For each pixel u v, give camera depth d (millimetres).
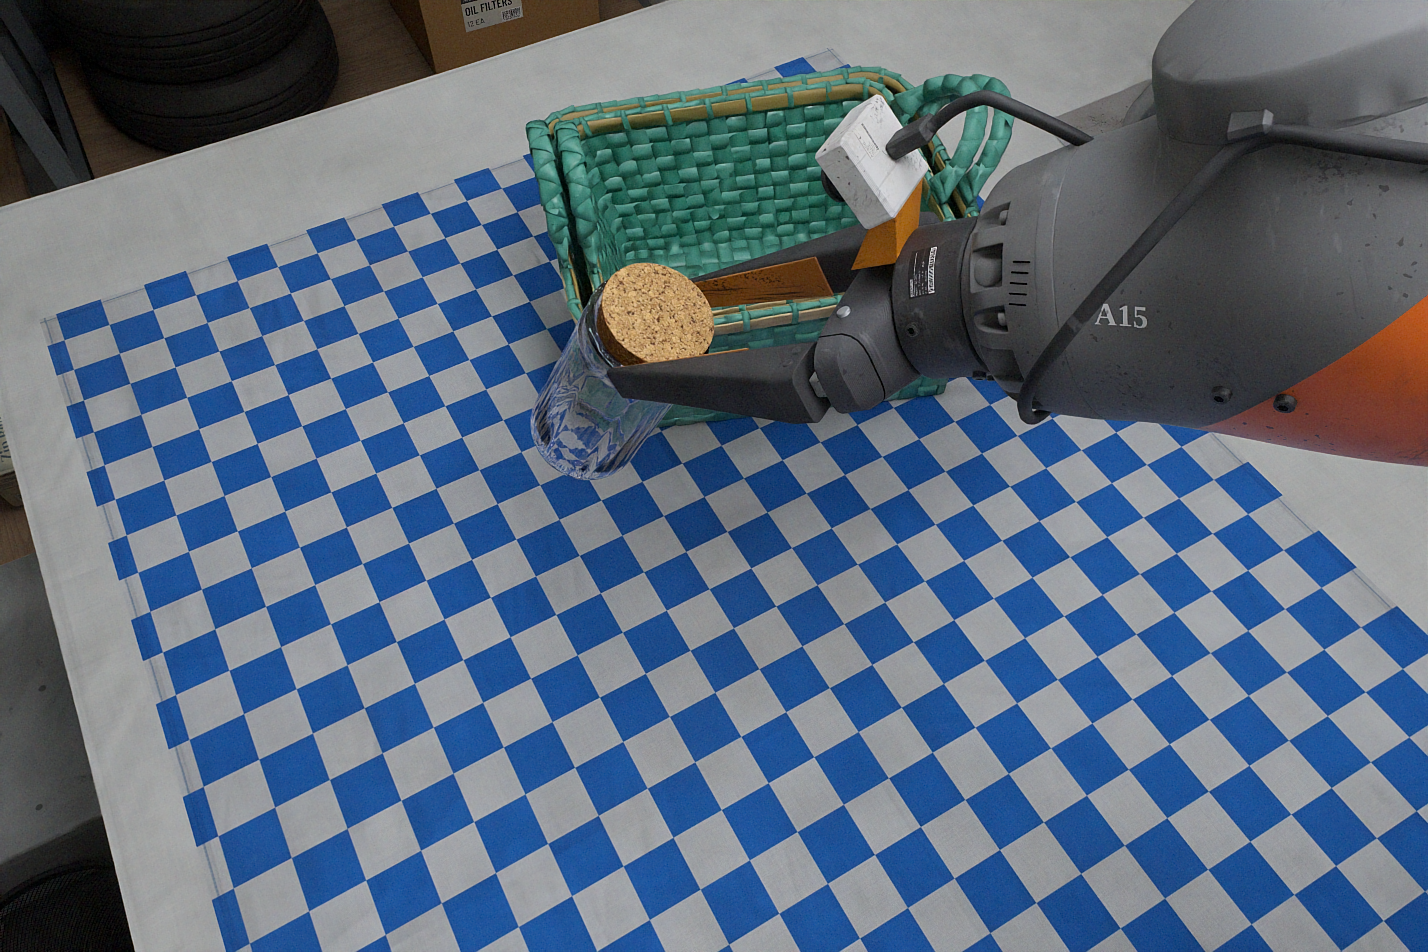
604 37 1192
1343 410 313
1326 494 872
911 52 1184
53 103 2076
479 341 949
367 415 903
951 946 680
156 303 968
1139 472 880
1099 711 767
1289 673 785
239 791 729
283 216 1032
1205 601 816
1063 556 836
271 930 682
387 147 1088
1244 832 722
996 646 793
